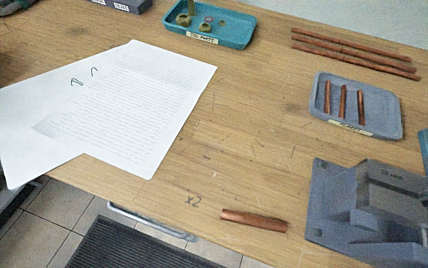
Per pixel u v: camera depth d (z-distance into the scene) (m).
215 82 0.402
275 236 0.266
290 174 0.312
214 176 0.302
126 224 1.047
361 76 0.441
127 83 0.381
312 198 0.285
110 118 0.338
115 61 0.405
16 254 0.950
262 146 0.334
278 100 0.389
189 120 0.351
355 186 0.222
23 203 1.064
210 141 0.332
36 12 0.479
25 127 0.321
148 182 0.291
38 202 1.072
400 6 0.463
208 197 0.286
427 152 0.338
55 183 1.128
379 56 0.482
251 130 0.349
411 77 0.440
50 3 0.501
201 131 0.341
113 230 1.025
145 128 0.334
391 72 0.445
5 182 1.008
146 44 0.444
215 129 0.345
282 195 0.295
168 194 0.284
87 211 1.066
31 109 0.338
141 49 0.434
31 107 0.340
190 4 0.484
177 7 0.504
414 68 0.450
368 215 0.205
